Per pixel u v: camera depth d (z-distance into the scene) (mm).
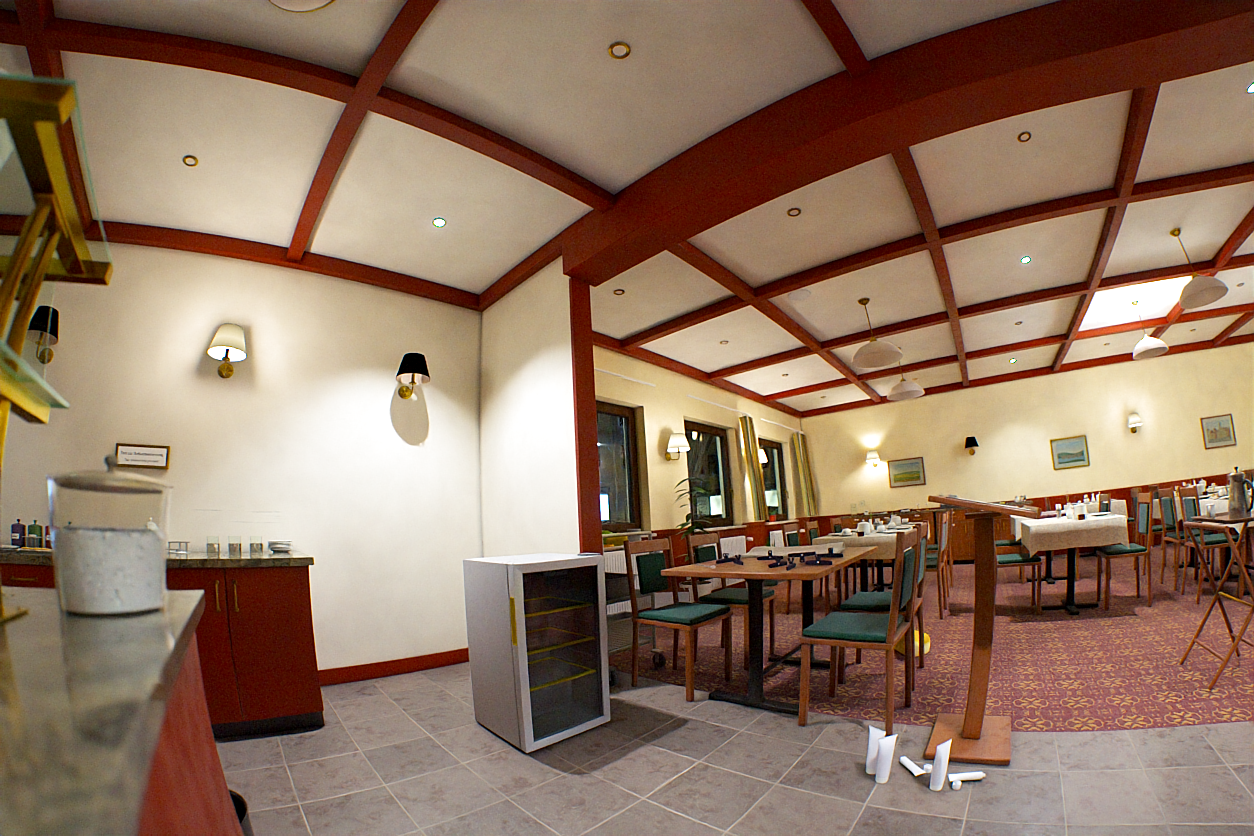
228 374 2116
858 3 864
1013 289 2782
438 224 2389
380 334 2831
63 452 1401
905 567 1519
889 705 1414
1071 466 4298
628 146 1859
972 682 1212
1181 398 2829
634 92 1507
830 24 958
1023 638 2025
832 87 1281
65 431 1412
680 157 1898
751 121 1589
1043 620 2212
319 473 2484
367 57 1146
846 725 1609
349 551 2559
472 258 2817
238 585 1585
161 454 1819
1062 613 2210
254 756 1342
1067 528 2136
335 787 1251
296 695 1670
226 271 2099
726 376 5404
